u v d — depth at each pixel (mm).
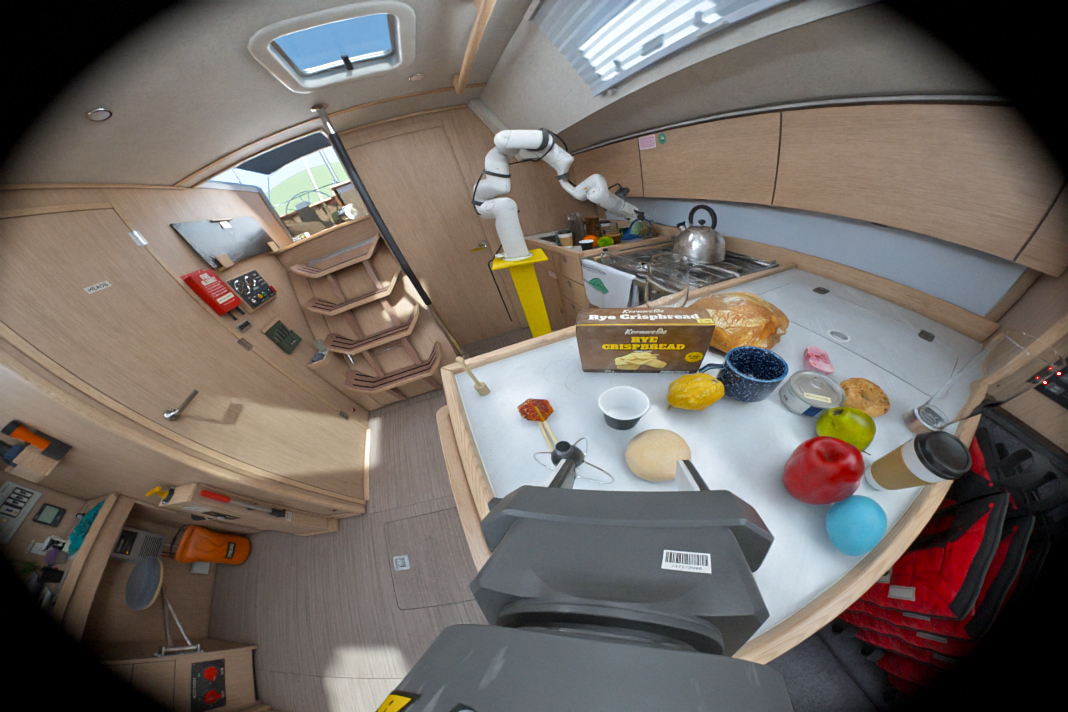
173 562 489
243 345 838
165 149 279
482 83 654
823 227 516
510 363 493
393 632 516
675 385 316
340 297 1395
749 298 368
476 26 246
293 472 791
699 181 683
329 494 890
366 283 1443
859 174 272
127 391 330
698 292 554
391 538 894
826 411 219
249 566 714
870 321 364
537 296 1153
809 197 417
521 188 1335
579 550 66
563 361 469
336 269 1296
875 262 427
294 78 287
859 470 132
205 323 667
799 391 267
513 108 774
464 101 818
